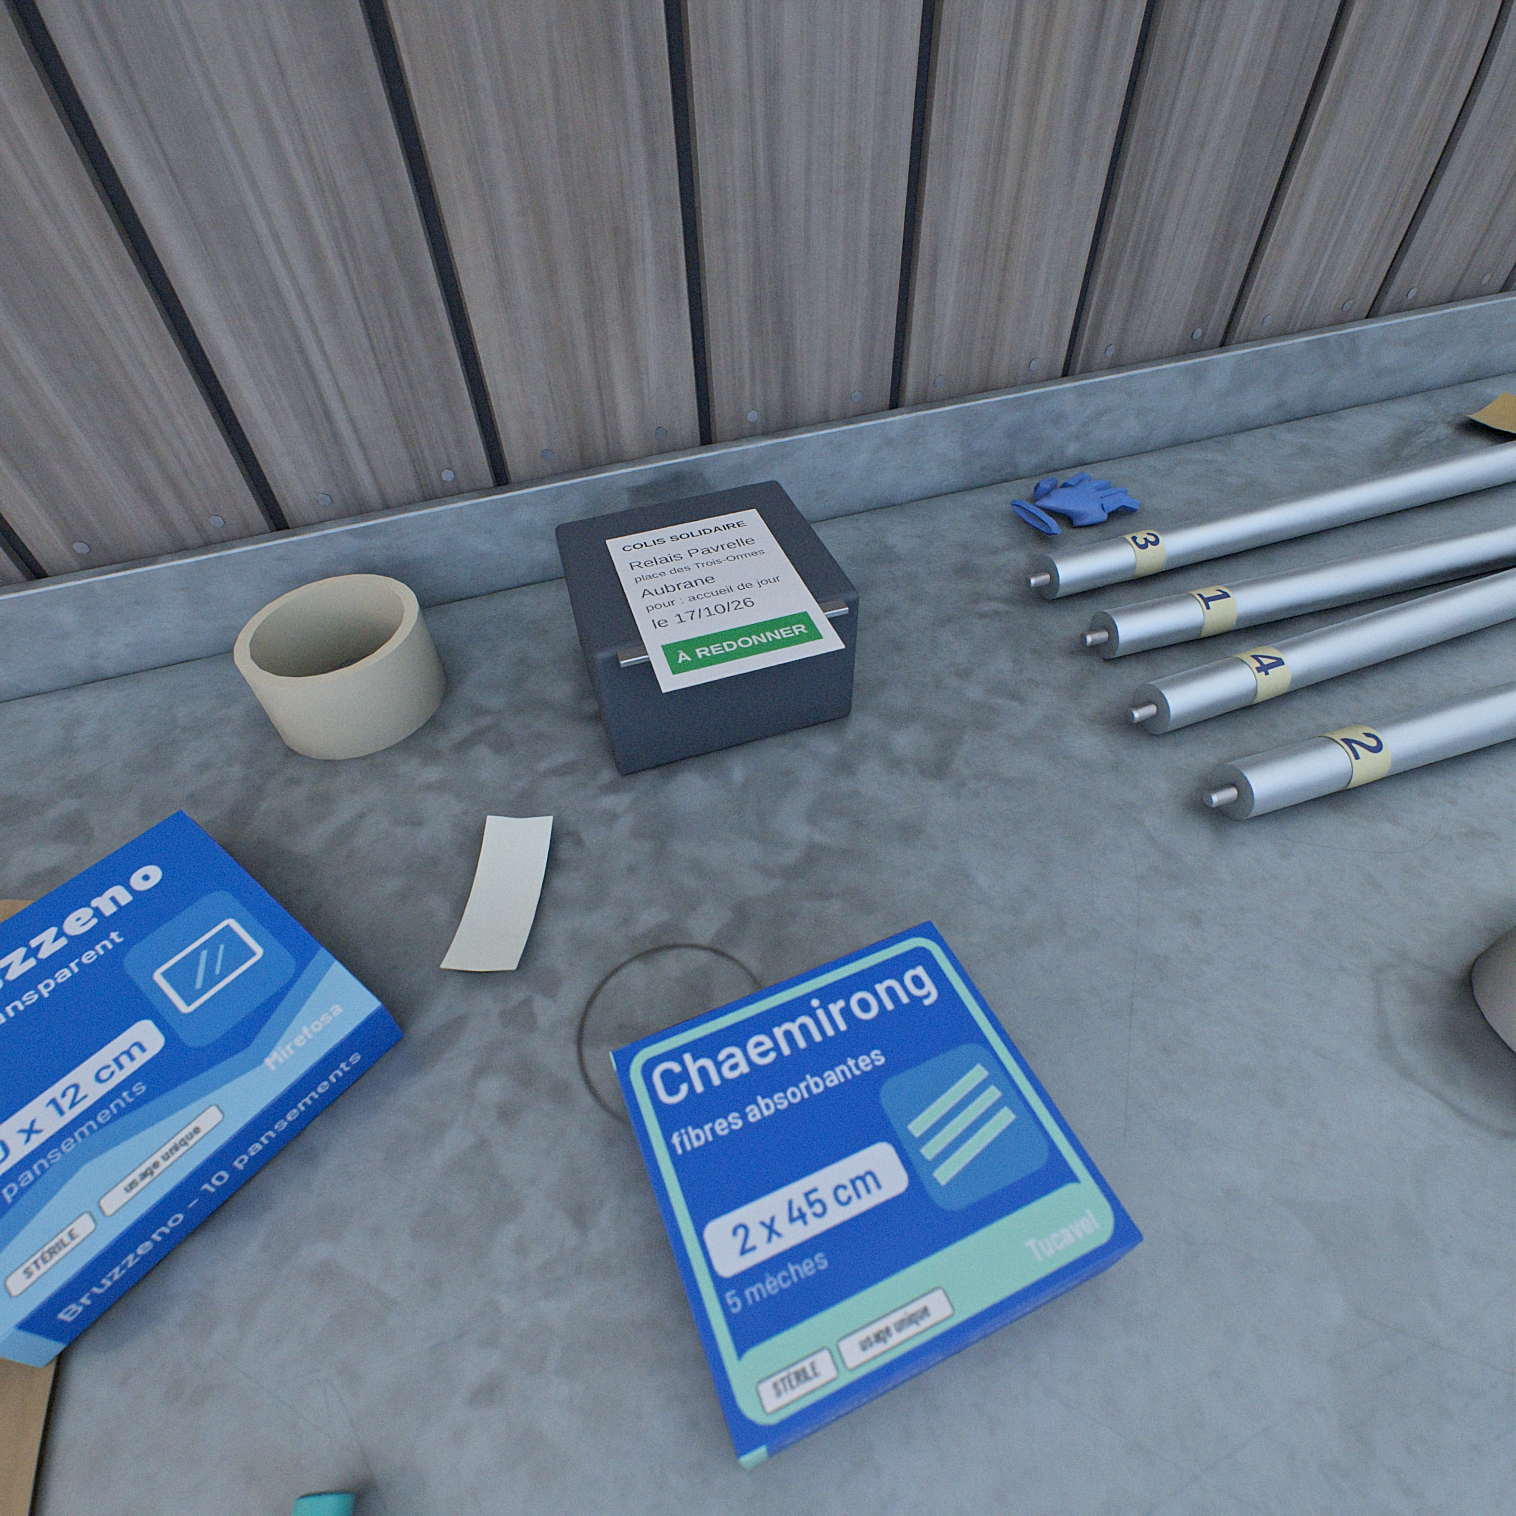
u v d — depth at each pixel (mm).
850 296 461
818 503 530
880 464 524
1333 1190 254
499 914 341
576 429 467
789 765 391
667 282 428
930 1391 226
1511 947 282
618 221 402
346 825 380
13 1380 236
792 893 342
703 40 364
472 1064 298
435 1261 255
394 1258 256
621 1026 306
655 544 390
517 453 466
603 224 401
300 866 365
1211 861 341
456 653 463
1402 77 469
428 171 370
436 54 341
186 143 337
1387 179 511
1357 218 523
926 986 272
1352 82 463
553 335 429
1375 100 474
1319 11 431
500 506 468
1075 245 480
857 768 388
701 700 372
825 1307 212
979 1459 216
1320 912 322
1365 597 443
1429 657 419
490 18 339
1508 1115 266
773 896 342
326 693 380
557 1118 284
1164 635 420
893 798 374
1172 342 545
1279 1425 217
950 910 332
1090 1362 228
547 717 423
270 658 421
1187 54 427
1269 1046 287
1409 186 519
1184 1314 235
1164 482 550
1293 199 501
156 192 345
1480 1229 245
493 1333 241
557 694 435
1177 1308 236
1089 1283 241
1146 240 490
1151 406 556
